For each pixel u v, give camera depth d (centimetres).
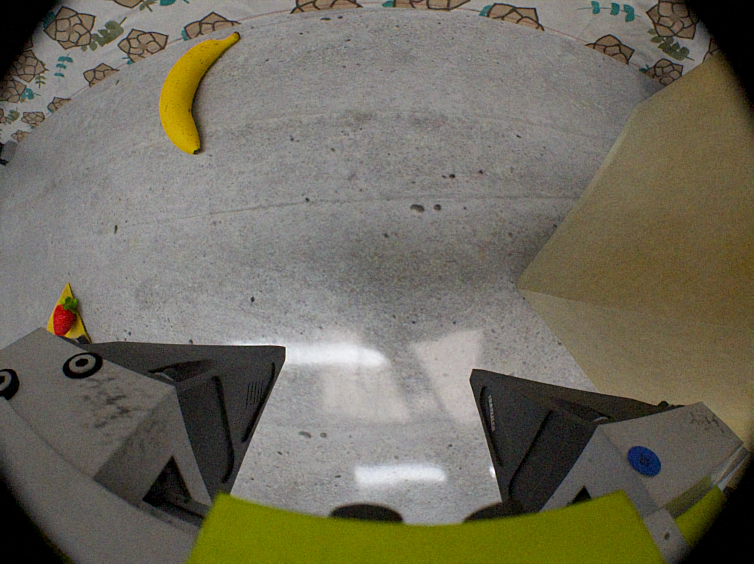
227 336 23.8
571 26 21.0
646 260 11.4
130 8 15.7
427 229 23.4
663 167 14.4
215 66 24.8
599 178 22.4
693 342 6.5
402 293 23.3
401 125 23.7
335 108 24.0
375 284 23.4
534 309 22.8
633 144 20.0
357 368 23.3
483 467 22.6
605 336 13.6
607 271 13.9
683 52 14.2
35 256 25.5
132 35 20.3
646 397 14.2
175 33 23.2
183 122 21.8
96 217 24.9
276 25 24.7
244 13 23.3
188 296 24.0
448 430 22.8
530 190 23.2
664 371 9.6
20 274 25.7
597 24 18.8
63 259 25.1
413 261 23.4
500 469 6.4
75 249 25.0
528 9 20.8
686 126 13.0
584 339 17.2
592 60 23.2
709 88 9.8
